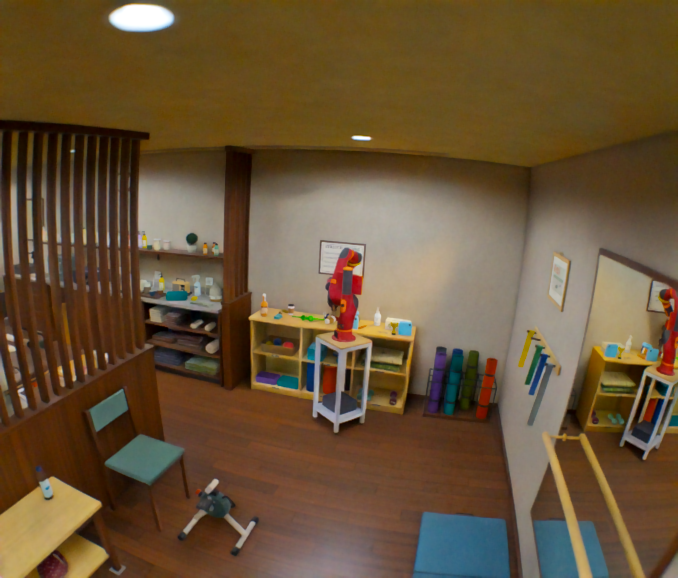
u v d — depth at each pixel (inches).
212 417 148.60
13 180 207.36
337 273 143.38
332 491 113.89
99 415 90.29
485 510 104.65
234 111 73.71
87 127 78.95
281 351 167.11
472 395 166.00
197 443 131.34
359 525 100.21
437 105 58.94
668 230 44.52
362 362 160.48
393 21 27.97
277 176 166.27
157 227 185.30
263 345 168.20
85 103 55.51
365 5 25.31
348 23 29.16
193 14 26.50
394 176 155.30
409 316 165.55
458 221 153.08
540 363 97.91
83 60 34.04
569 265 90.40
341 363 137.79
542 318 112.34
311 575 82.32
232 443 133.86
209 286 184.68
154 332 184.23
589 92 36.88
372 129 92.96
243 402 161.87
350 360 165.89
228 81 49.78
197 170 174.25
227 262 158.09
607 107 40.70
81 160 79.87
